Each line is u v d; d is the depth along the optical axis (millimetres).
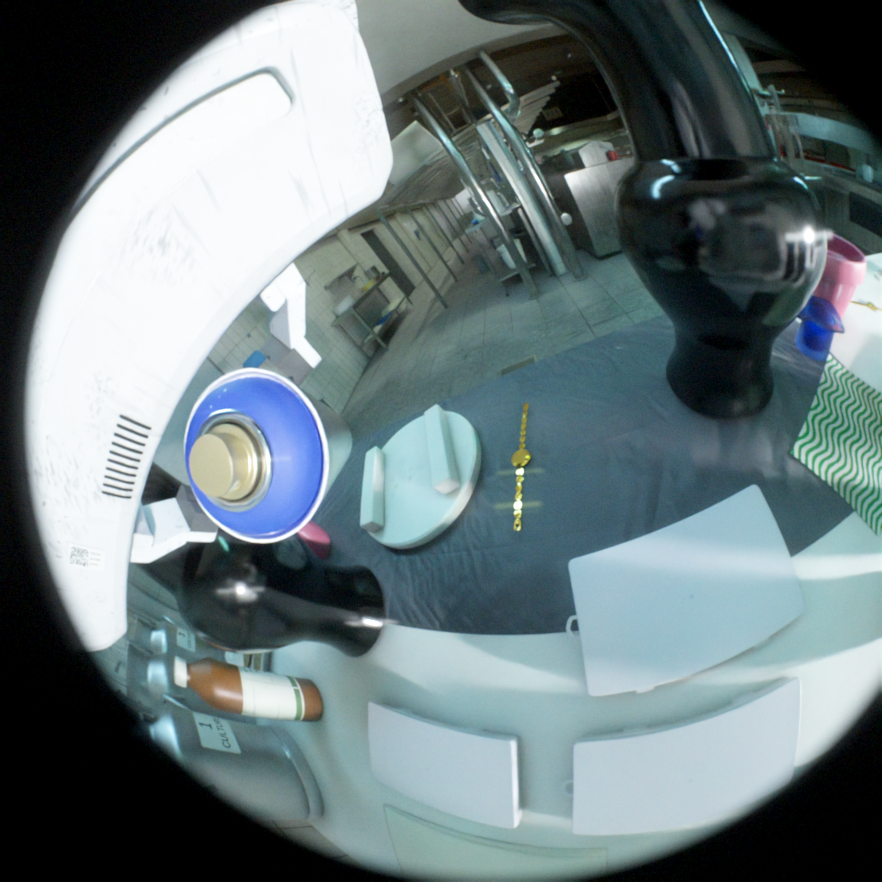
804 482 136
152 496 91
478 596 245
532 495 297
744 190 66
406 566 311
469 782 80
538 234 2313
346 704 185
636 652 133
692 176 85
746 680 72
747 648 84
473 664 194
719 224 89
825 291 142
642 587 166
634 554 187
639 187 120
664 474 234
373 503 355
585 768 71
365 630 241
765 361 170
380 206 2643
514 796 60
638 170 120
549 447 328
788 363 202
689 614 131
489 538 287
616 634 151
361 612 251
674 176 94
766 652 77
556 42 1948
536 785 73
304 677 229
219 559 121
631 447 272
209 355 1597
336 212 51
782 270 80
